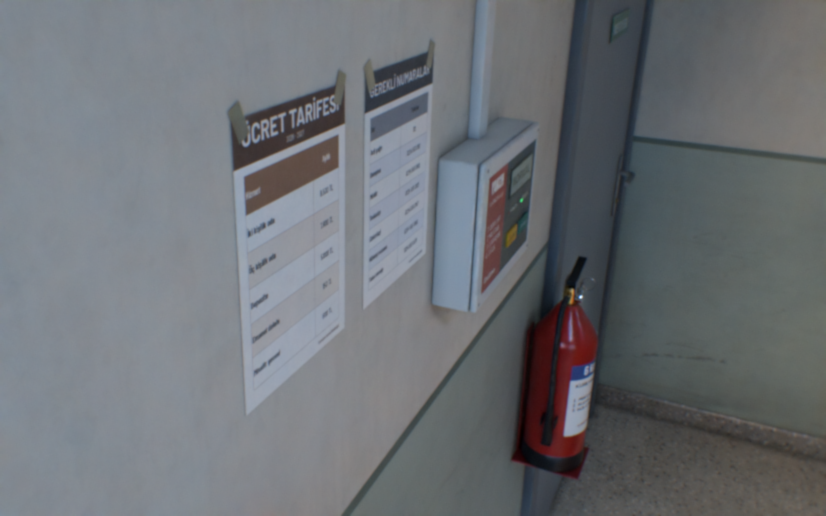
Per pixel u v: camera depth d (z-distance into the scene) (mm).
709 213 3013
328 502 1036
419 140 1094
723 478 3037
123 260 597
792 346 3064
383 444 1186
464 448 1631
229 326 745
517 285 1805
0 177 486
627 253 3194
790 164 2844
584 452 2124
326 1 800
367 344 1059
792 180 2860
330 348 956
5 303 506
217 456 768
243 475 820
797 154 2825
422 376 1297
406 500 1337
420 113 1079
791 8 2680
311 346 905
